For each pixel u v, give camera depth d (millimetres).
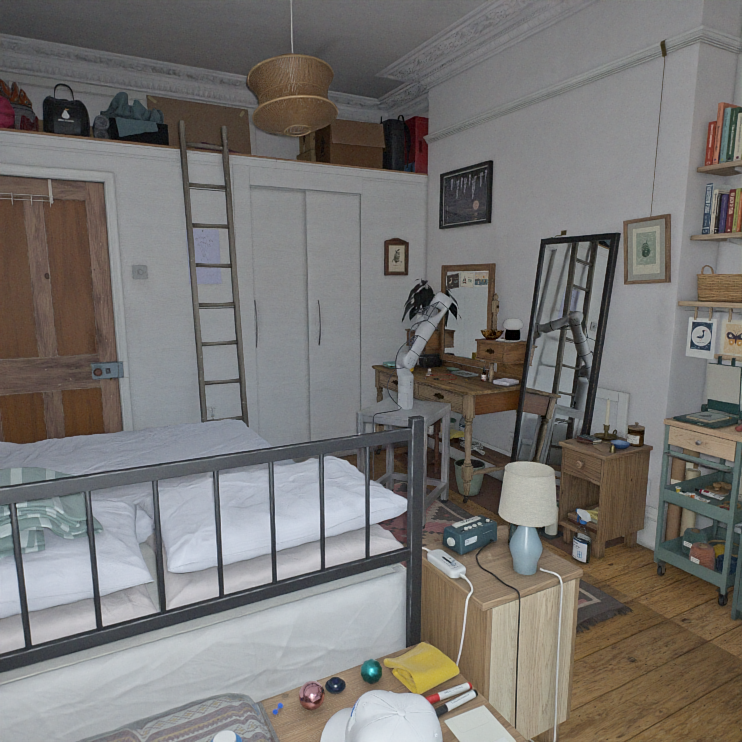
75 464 2373
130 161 3473
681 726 1782
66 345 3466
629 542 2971
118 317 3561
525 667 1554
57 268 3382
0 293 3265
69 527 1250
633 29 2827
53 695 1167
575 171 3213
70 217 3375
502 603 1473
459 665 1582
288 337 4182
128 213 3511
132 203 3513
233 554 1334
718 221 2610
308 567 1457
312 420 4345
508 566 1628
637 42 2814
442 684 1321
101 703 1216
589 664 2070
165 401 3787
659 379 2856
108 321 3549
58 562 1187
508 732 1181
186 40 3838
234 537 1339
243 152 4808
